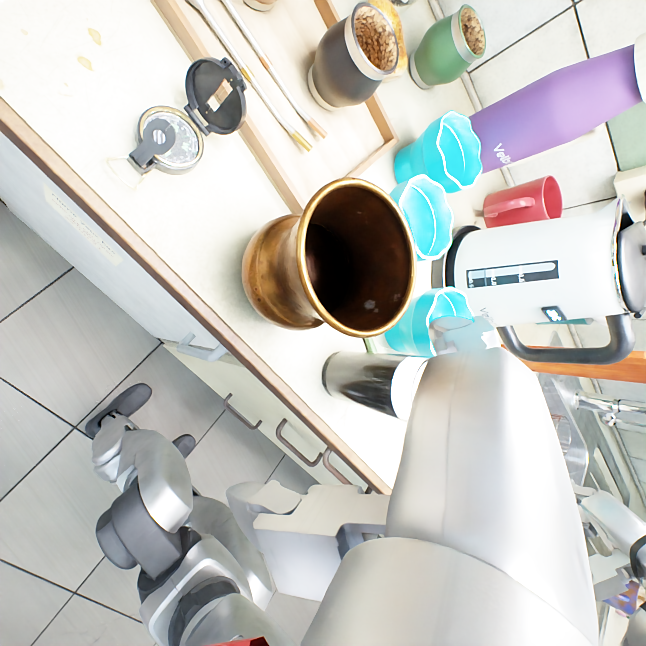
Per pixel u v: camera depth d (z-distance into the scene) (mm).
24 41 249
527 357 512
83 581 990
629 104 365
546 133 411
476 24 460
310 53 393
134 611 1061
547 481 81
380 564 66
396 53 350
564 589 69
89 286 1017
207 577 445
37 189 489
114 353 1049
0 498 891
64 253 859
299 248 218
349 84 348
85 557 993
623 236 362
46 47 256
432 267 518
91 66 272
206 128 307
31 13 252
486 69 558
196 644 342
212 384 999
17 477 912
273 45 365
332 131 409
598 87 363
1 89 241
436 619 53
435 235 433
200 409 1194
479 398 96
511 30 506
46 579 942
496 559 67
